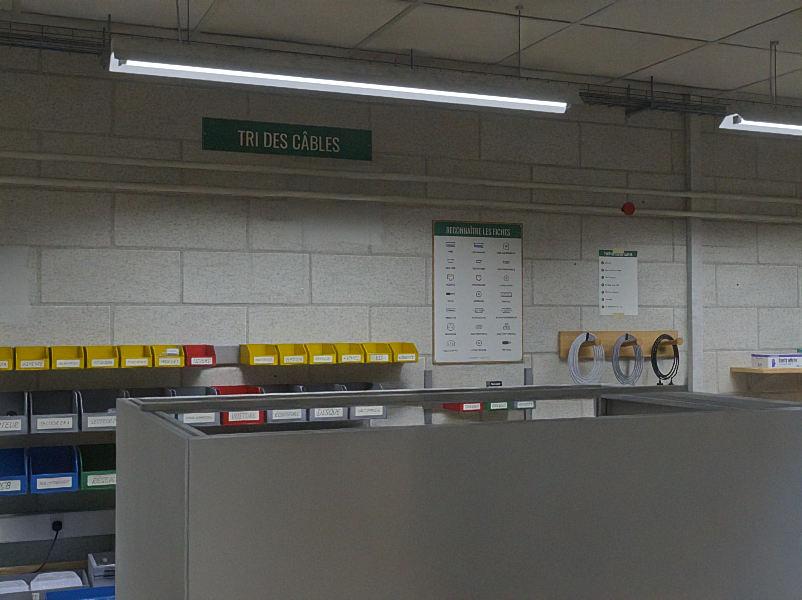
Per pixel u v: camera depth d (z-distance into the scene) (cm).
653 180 462.4
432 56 401.1
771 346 487.8
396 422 409.1
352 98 404.9
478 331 424.1
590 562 187.7
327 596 167.1
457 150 423.0
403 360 391.0
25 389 353.7
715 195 468.9
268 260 389.5
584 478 187.6
